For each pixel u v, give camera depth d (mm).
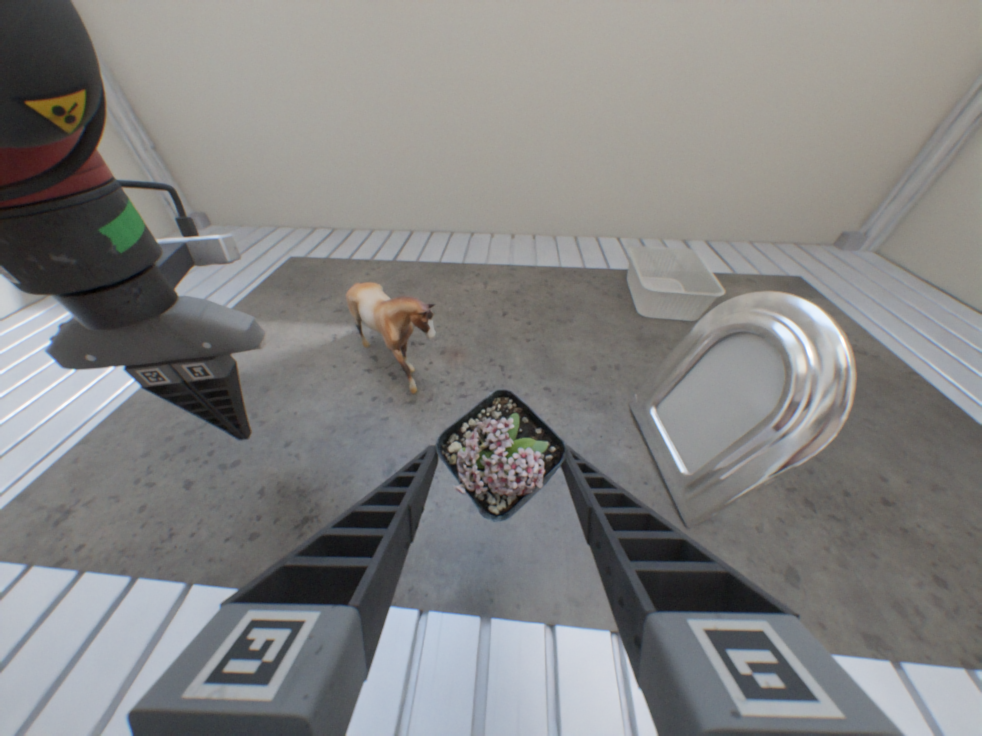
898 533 347
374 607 92
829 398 244
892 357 546
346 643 76
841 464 405
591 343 575
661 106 708
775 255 823
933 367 532
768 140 731
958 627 290
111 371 536
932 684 265
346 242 888
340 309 655
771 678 65
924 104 668
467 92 721
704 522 356
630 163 785
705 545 340
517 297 684
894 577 318
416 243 882
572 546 339
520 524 355
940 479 391
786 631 74
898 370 524
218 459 414
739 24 617
